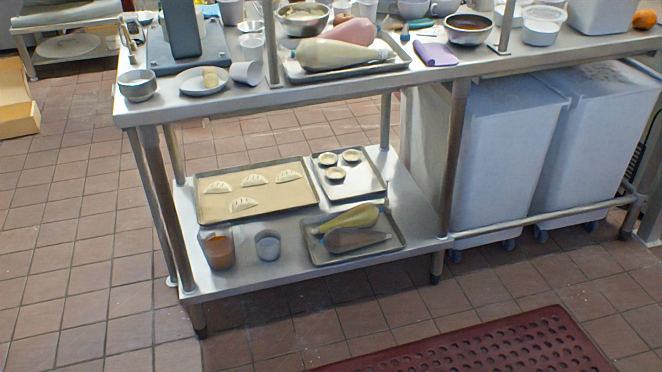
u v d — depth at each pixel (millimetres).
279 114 3039
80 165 2673
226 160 2676
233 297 1957
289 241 1839
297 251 1799
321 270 1737
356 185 2080
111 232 2261
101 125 2987
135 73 1287
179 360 1747
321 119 2979
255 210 1970
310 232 1869
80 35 3746
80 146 2818
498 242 2153
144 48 1524
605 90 1727
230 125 2952
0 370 1733
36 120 2935
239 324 1858
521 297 1925
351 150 2243
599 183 1962
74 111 3127
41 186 2538
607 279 1981
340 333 1816
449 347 1745
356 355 1745
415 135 2107
